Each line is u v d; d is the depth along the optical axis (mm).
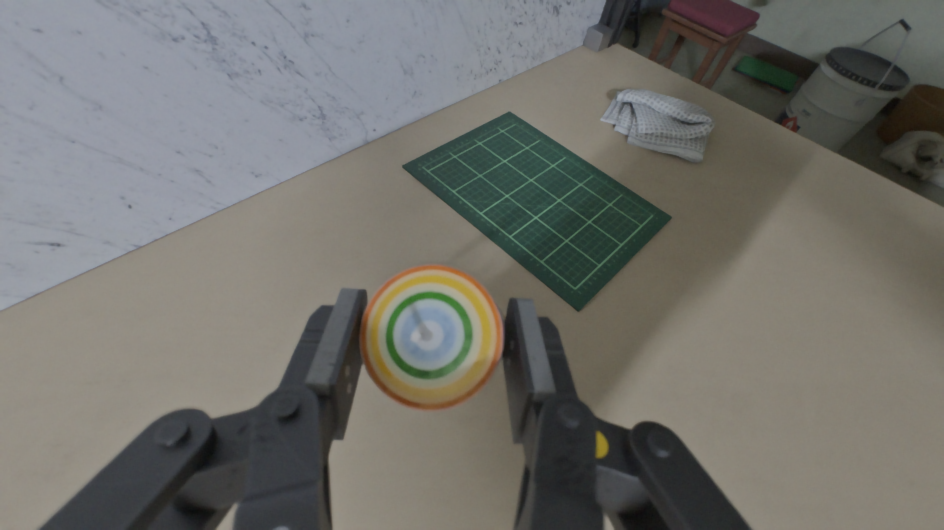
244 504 62
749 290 483
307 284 415
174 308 383
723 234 535
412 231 474
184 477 71
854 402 410
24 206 328
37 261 359
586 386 386
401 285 109
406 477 322
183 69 349
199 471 74
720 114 722
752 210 572
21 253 346
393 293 109
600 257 481
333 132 506
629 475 83
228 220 452
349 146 539
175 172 397
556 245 484
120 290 387
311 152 500
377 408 351
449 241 472
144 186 385
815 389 414
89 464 302
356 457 326
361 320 113
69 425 315
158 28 319
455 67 592
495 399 368
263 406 81
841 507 348
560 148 600
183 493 75
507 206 514
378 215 483
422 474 325
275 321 387
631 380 395
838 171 658
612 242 498
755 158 651
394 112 560
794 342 445
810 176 640
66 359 344
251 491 68
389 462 327
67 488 292
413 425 346
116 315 372
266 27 376
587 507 67
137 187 381
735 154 651
